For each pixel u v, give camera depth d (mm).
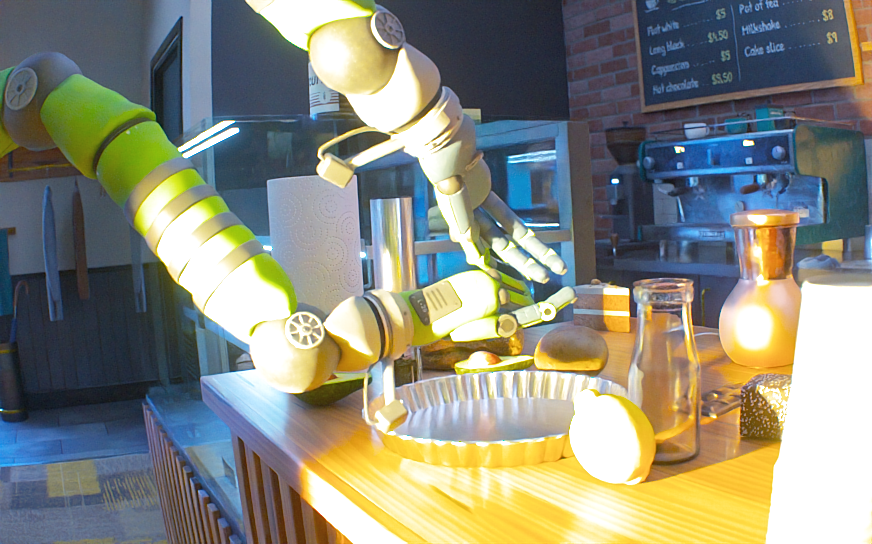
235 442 1074
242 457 1063
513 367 948
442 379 901
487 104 3968
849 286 329
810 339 313
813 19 2753
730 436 688
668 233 2866
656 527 506
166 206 621
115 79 4569
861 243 2705
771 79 3000
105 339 4601
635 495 571
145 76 4478
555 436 650
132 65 4623
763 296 933
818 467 300
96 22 4464
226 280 616
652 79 3626
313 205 970
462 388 903
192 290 635
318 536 787
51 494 2864
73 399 4471
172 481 1761
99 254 4570
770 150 2444
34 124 642
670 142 2858
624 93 3854
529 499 583
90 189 4523
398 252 892
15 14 4131
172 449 1683
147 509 2805
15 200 4249
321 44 573
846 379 293
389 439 712
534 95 4121
